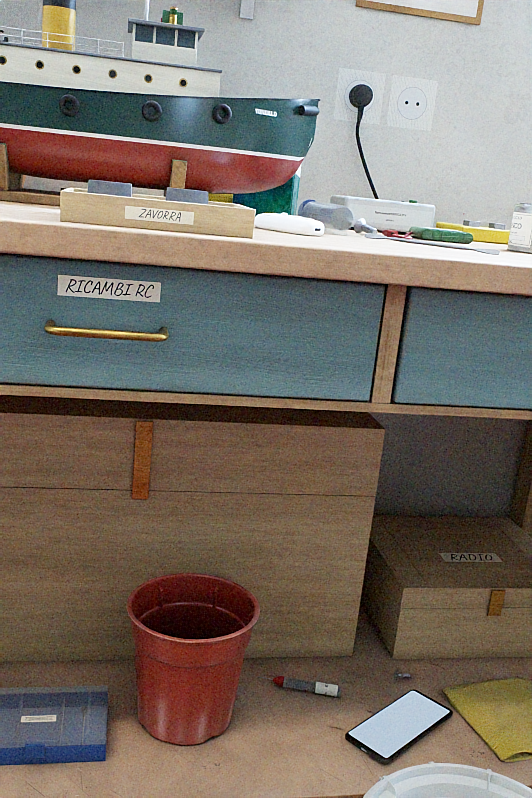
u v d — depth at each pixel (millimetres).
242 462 1058
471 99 1296
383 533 1326
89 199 675
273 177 983
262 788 901
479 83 1291
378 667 1155
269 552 1103
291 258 690
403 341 764
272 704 1048
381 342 763
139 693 967
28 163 888
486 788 855
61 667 1079
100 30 1170
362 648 1199
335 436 1072
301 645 1155
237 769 926
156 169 909
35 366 706
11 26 1148
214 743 965
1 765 895
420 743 1003
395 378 780
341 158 1285
